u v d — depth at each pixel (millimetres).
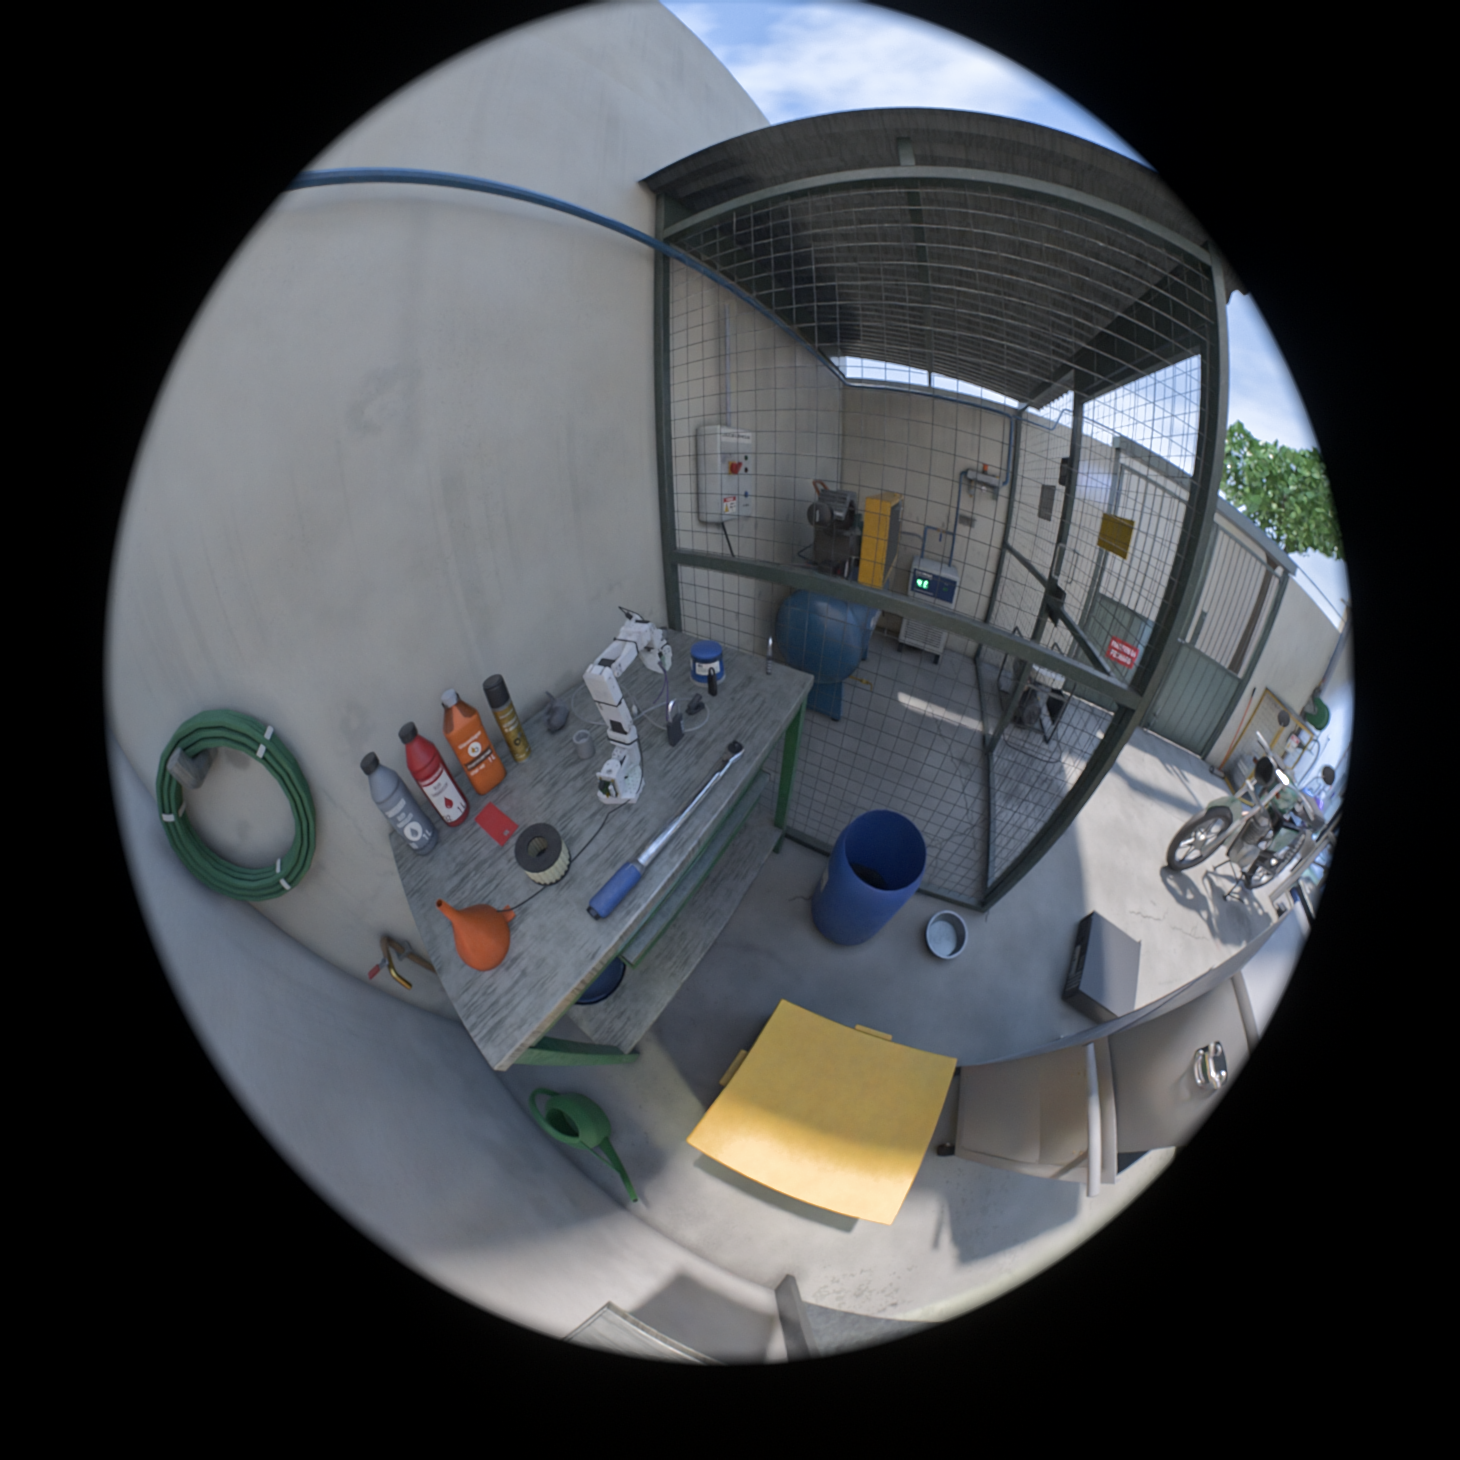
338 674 351
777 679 987
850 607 1682
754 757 749
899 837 1068
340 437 225
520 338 456
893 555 2024
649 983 823
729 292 915
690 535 1275
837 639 1706
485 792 620
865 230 524
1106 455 1168
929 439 2182
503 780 665
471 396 436
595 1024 677
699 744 784
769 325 1220
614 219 377
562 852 501
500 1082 479
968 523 2319
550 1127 320
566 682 955
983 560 2375
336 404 187
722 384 1123
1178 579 273
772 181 375
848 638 1692
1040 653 604
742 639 1901
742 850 1266
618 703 589
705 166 313
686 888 593
